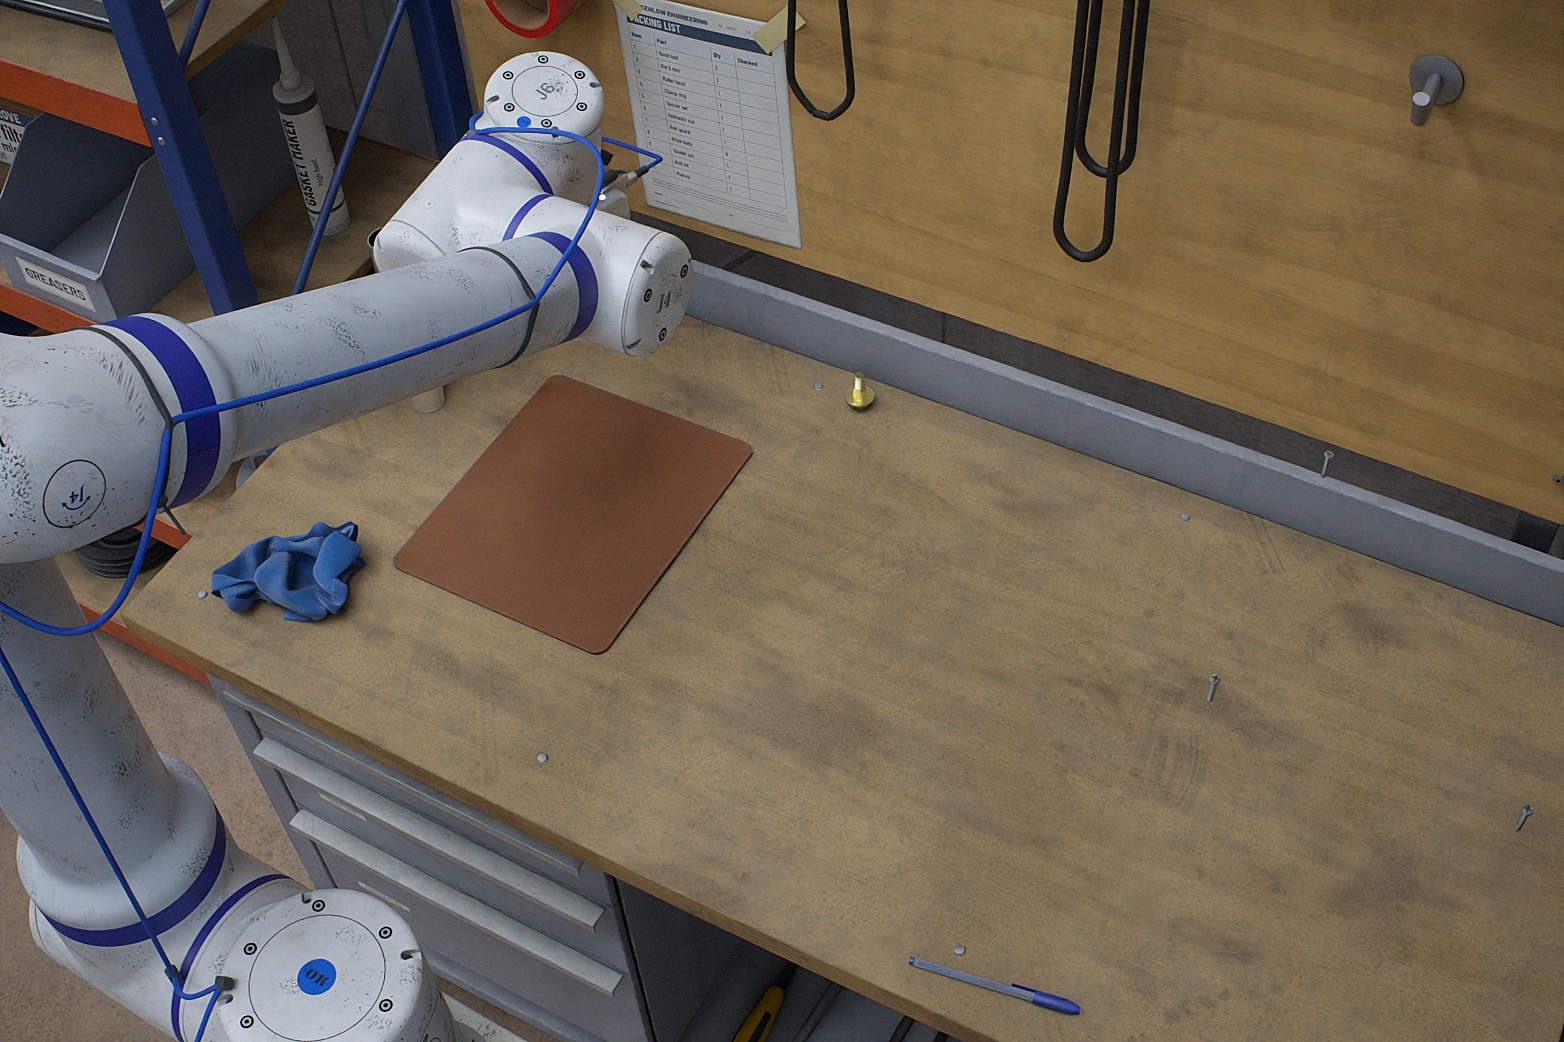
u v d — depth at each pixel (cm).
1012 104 167.0
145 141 172.1
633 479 192.8
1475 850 158.8
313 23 251.2
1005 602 180.3
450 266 117.0
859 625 178.9
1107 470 192.1
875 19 167.8
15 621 102.8
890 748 168.9
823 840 162.3
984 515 188.3
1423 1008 148.6
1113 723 169.9
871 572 183.5
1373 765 165.5
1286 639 175.9
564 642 178.5
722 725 171.3
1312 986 150.5
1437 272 156.0
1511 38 136.2
